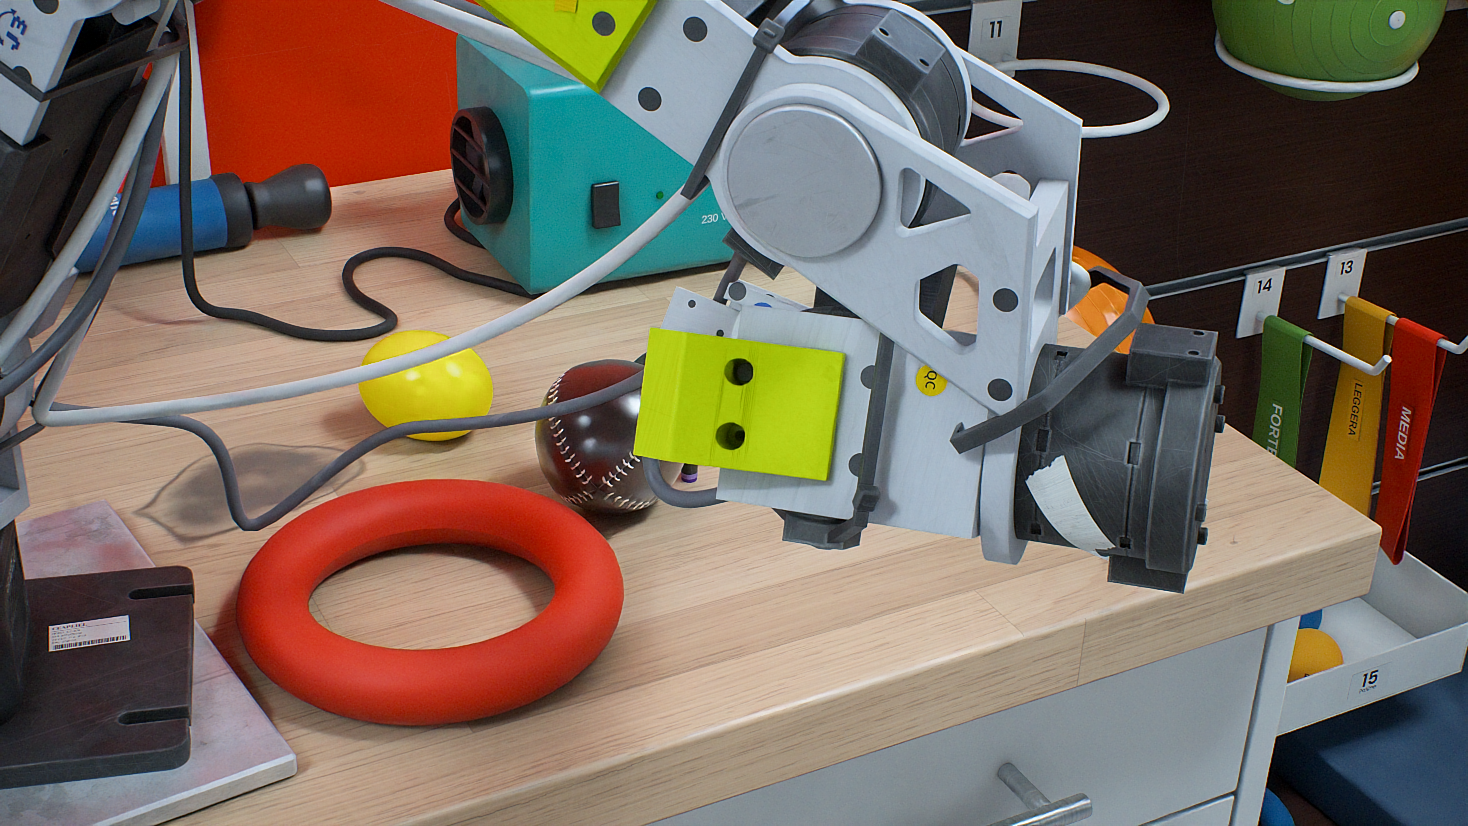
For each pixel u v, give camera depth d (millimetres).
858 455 540
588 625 799
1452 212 1861
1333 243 1800
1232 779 1038
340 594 856
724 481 551
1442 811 1862
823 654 828
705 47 501
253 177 1258
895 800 914
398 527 874
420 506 877
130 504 917
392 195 1261
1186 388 524
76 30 565
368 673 762
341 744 765
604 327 1100
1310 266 1799
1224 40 1533
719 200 520
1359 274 1831
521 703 779
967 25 1492
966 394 532
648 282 1155
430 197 1260
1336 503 953
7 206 599
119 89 626
